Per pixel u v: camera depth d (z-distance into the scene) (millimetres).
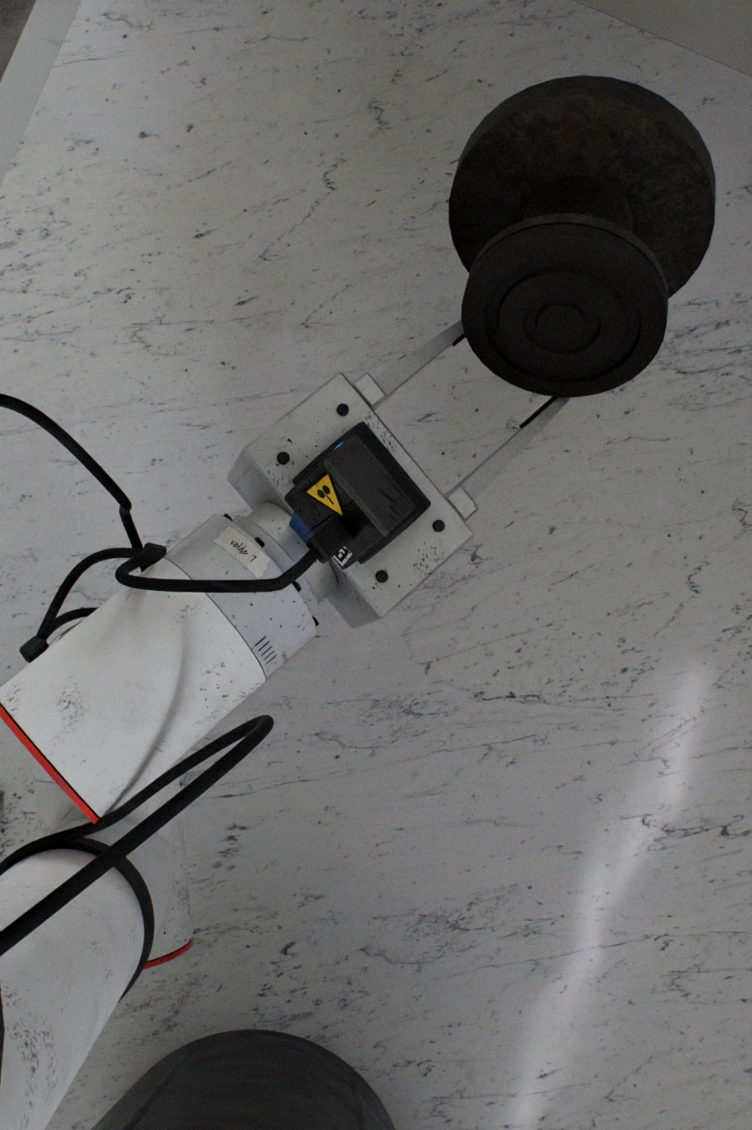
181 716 490
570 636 742
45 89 753
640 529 745
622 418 747
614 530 744
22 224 750
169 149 752
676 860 738
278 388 747
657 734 741
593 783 740
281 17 755
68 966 388
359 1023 735
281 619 506
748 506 745
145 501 745
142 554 510
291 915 737
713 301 749
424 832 739
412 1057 734
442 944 737
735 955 736
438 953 736
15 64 757
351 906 737
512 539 744
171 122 752
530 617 743
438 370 748
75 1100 734
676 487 745
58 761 465
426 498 528
